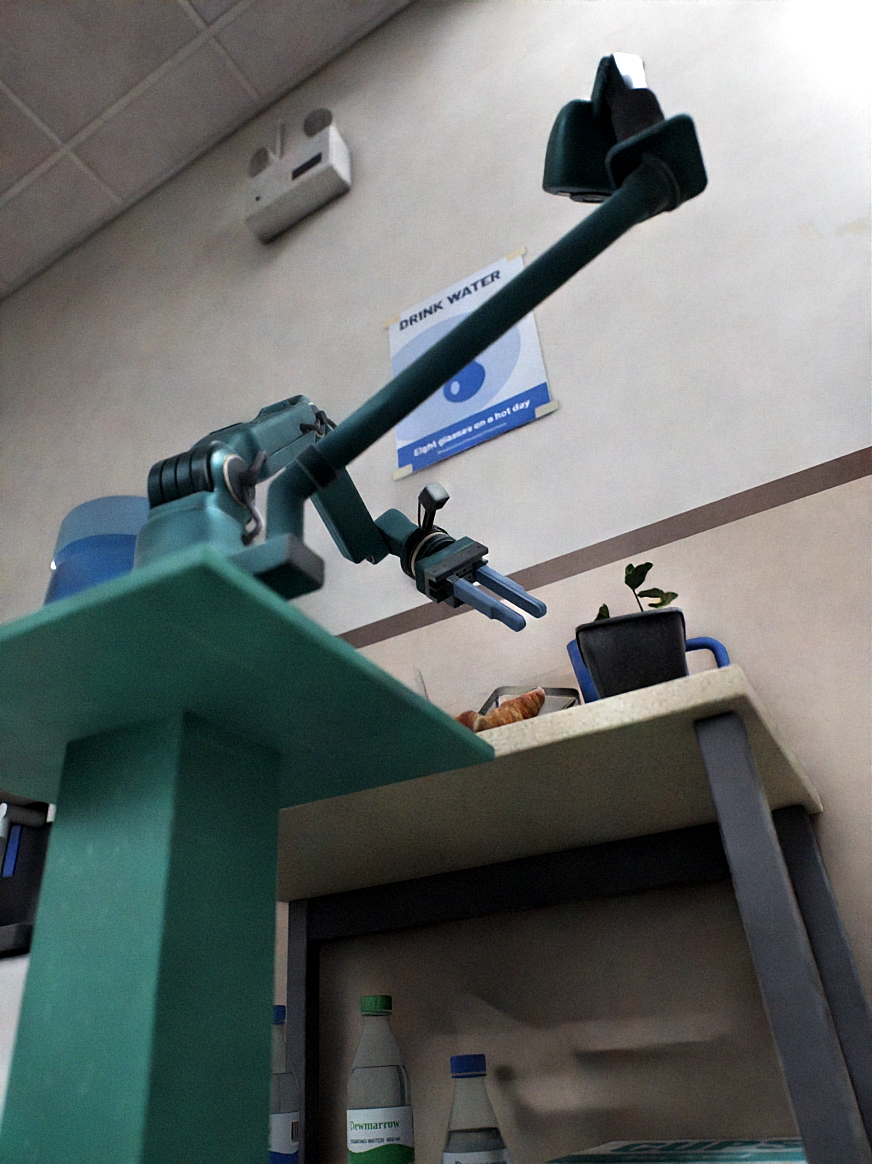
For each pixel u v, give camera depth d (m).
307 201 1.978
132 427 2.032
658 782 0.723
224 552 0.580
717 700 0.565
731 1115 0.787
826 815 0.854
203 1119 0.403
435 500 0.880
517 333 1.423
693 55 1.499
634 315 1.300
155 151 2.543
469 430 1.383
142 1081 0.381
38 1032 0.424
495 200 1.632
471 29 1.987
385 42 2.210
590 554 1.150
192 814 0.460
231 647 0.419
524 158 1.641
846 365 1.065
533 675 1.114
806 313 1.132
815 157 1.243
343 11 2.239
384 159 1.940
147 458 1.926
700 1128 0.795
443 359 0.541
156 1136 0.376
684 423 1.161
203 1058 0.414
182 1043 0.405
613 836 0.890
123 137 2.499
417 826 0.804
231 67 2.343
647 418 1.199
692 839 0.863
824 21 1.358
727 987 0.834
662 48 1.557
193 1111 0.399
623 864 0.890
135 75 2.349
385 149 1.958
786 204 1.233
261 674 0.449
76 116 2.437
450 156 1.791
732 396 1.137
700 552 1.061
